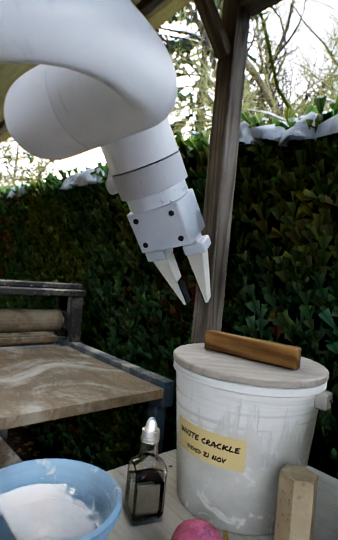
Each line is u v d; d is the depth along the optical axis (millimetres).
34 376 1085
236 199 1352
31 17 189
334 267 1023
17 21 187
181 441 637
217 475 579
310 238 1061
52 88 276
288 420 565
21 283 1425
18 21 187
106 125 282
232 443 567
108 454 1662
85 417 1819
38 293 1403
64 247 2141
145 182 371
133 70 236
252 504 569
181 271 1530
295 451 580
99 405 945
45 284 1487
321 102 1096
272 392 549
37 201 2477
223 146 1046
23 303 2494
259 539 571
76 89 268
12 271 2695
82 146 308
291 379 557
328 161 1064
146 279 1593
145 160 363
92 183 1981
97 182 1924
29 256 2501
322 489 727
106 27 214
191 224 403
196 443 600
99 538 433
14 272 2684
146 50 247
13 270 2682
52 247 2335
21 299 2566
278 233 1178
